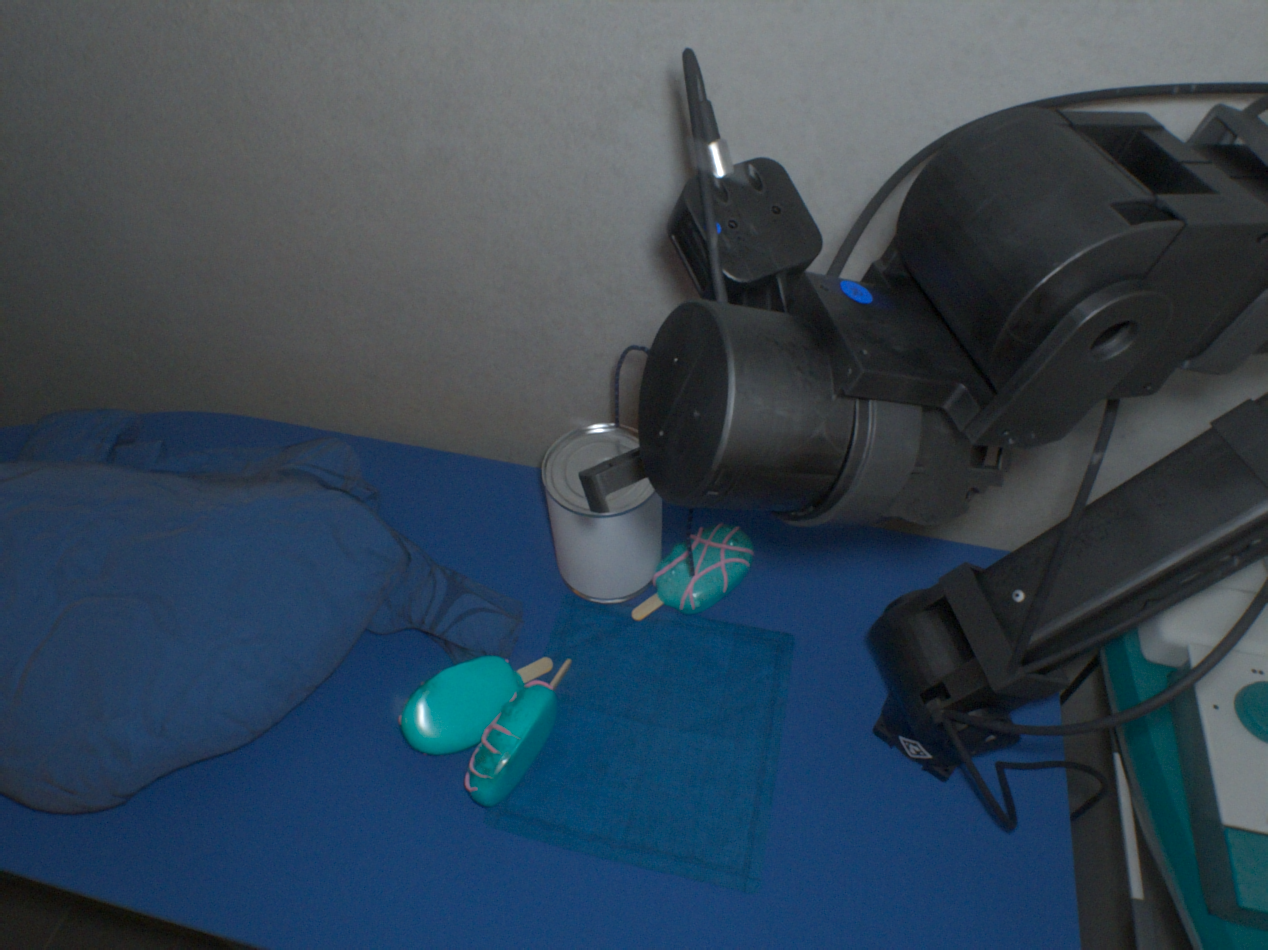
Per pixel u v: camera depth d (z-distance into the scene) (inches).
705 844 19.42
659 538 23.02
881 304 9.82
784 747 20.94
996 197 8.39
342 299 26.76
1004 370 8.62
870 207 12.22
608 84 19.11
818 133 18.83
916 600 17.58
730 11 17.26
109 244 27.37
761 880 18.94
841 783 20.34
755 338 8.85
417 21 19.02
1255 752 18.08
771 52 17.70
